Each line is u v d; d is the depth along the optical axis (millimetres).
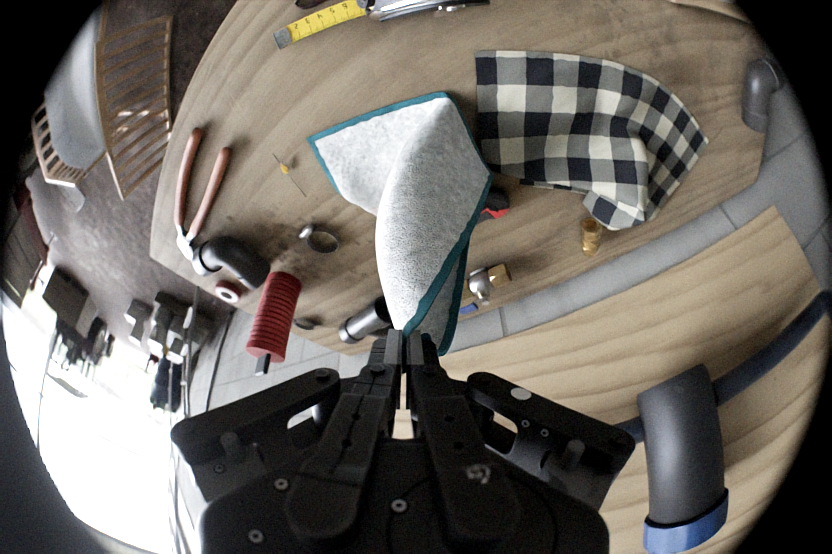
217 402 1483
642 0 74
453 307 165
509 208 289
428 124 184
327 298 440
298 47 143
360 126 208
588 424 55
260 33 124
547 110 184
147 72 484
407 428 459
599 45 129
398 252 151
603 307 341
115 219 1116
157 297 1935
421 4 89
